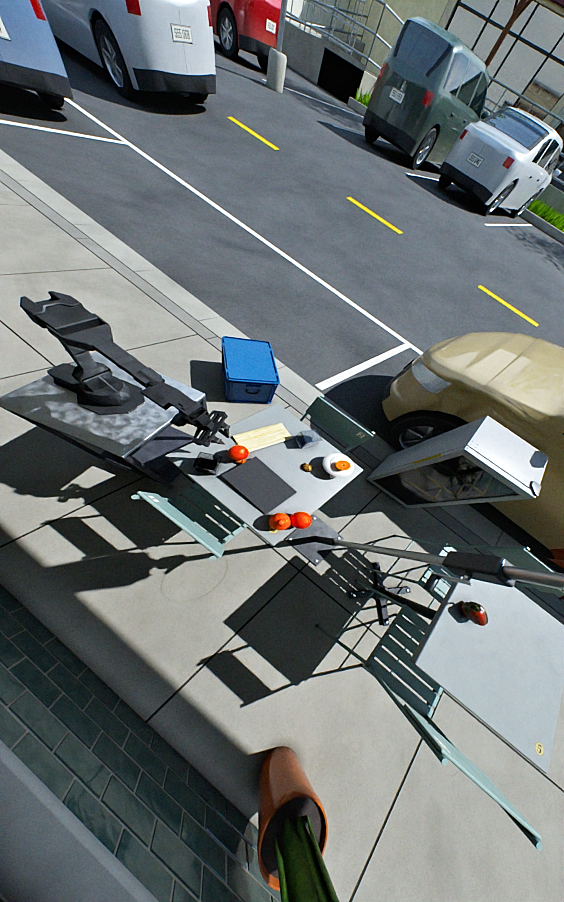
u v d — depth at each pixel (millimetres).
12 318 1658
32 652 898
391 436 2026
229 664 1148
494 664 803
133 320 1959
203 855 746
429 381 1570
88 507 1278
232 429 933
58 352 1639
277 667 1195
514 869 1103
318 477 944
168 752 945
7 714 698
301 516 759
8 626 916
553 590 1028
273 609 1304
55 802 614
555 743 1399
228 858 789
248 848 856
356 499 1779
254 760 1028
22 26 2476
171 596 1204
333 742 1126
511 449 1216
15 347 1569
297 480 911
